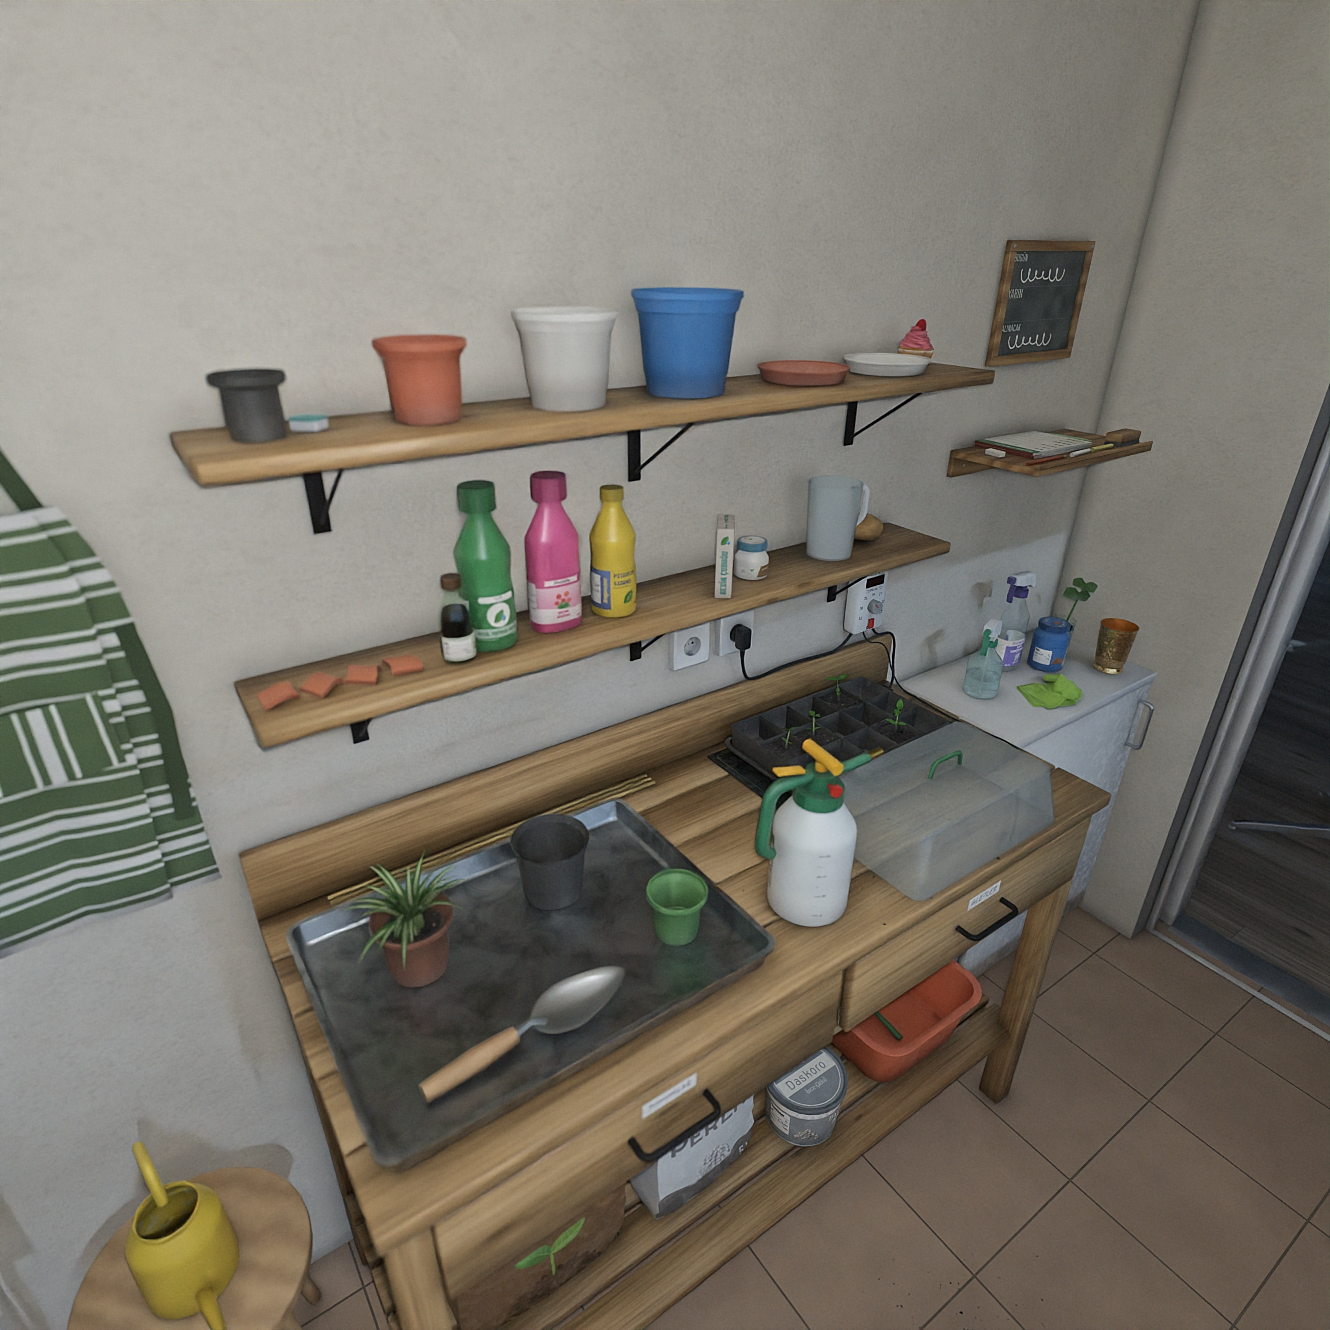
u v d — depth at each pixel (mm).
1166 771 2212
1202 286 1861
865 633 1898
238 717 1150
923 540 1676
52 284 867
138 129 860
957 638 2129
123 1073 1255
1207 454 1939
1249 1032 2143
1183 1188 1787
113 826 1052
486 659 1185
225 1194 1321
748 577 1467
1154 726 2208
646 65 1131
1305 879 2663
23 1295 1301
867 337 1555
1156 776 2238
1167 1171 1819
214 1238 1166
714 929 1249
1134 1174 1813
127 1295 1194
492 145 1059
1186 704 2125
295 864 1260
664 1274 1422
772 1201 1532
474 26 997
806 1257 1660
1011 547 2112
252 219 944
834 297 1473
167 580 1035
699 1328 1550
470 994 1138
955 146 1501
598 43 1085
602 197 1166
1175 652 2114
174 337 944
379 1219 879
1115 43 1636
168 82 859
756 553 1454
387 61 961
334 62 933
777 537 1619
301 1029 1089
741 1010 1122
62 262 865
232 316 969
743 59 1208
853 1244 1682
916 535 1704
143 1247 1120
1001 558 2105
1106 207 1813
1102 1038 2123
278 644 1143
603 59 1096
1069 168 1697
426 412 1002
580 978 1142
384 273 1043
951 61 1423
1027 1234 1701
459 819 1406
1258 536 1896
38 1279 1305
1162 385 1980
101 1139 1276
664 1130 1101
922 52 1382
